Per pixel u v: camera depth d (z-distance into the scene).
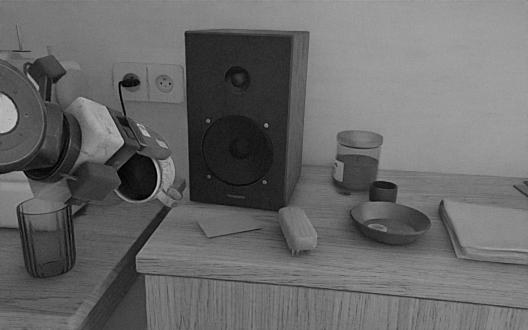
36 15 0.961
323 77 0.933
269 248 0.596
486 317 0.543
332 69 0.926
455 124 0.934
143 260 0.571
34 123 0.361
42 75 0.465
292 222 0.594
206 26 0.927
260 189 0.700
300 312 0.571
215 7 0.914
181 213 0.695
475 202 0.771
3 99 0.339
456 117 0.929
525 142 0.930
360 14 0.887
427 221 0.635
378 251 0.598
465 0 0.859
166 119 1.001
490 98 0.910
